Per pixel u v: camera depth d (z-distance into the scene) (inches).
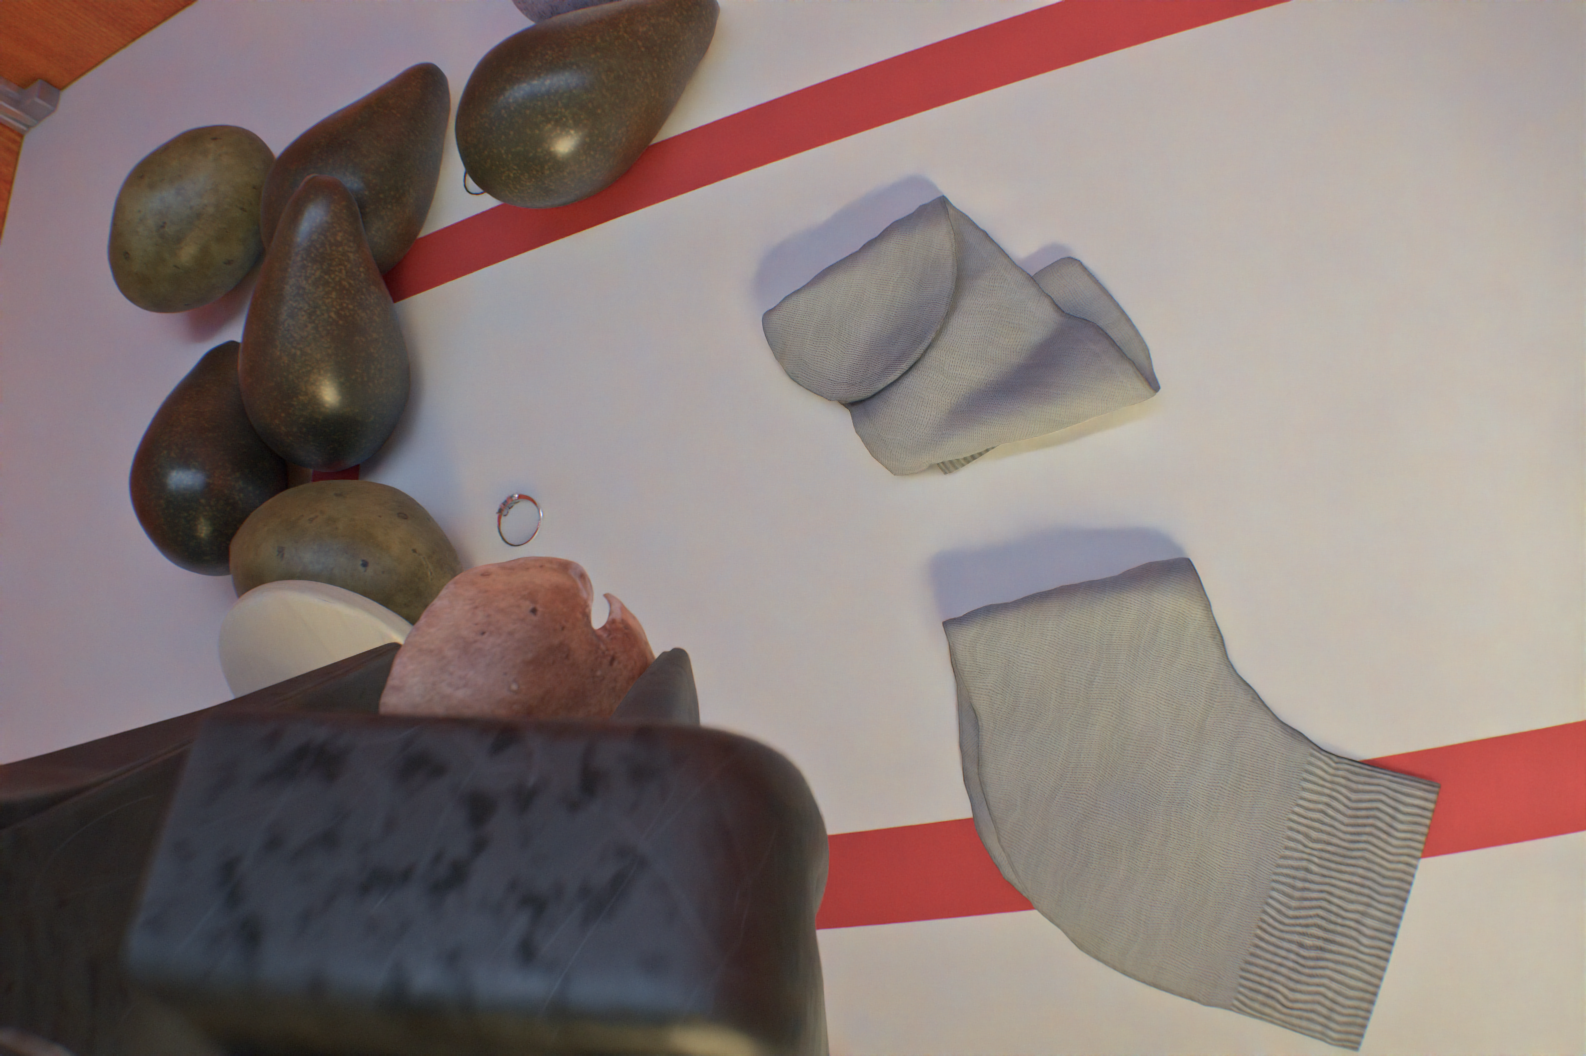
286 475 18.45
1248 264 13.47
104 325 22.95
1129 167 14.39
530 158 16.06
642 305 16.95
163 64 24.78
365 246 16.81
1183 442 13.30
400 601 14.92
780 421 15.53
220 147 19.11
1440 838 11.18
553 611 5.30
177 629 19.56
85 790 3.41
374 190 17.68
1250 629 12.50
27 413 23.53
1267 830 11.80
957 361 14.24
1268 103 13.83
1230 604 12.65
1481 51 12.86
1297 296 13.14
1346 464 12.48
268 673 15.14
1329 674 12.04
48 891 3.17
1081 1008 12.22
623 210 17.56
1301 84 13.71
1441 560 11.83
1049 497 13.80
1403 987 10.97
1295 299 13.14
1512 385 11.92
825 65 16.71
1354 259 12.96
